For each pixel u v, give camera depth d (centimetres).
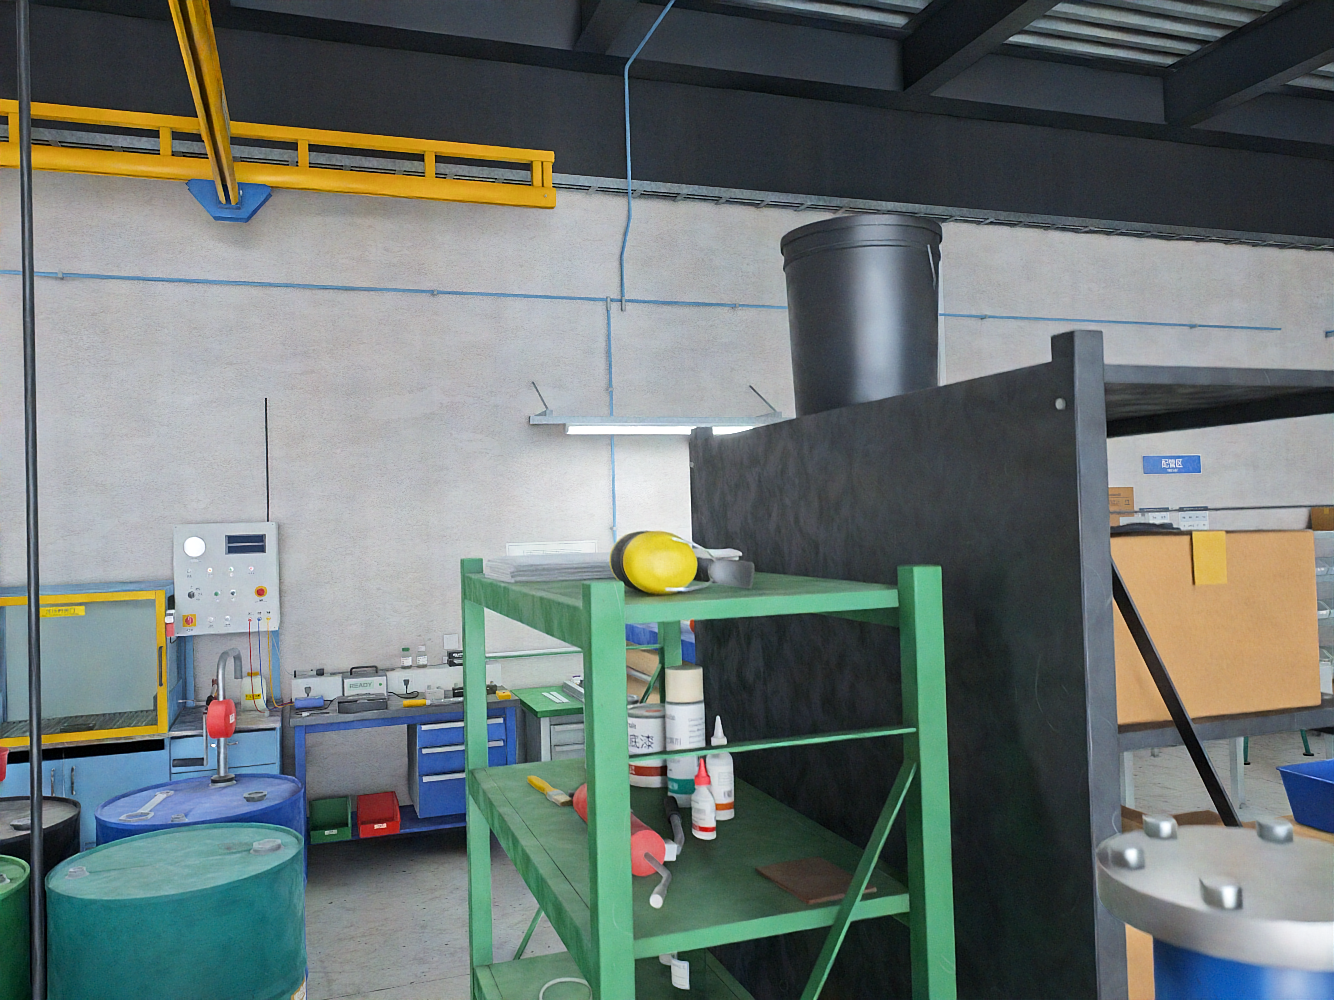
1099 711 112.3
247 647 600.7
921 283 192.5
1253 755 756.8
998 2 640.8
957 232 771.4
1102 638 112.7
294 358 613.8
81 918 233.8
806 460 172.4
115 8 580.5
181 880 246.4
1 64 568.3
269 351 609.3
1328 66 822.1
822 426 166.8
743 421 657.8
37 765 127.5
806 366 196.8
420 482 636.0
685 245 698.7
